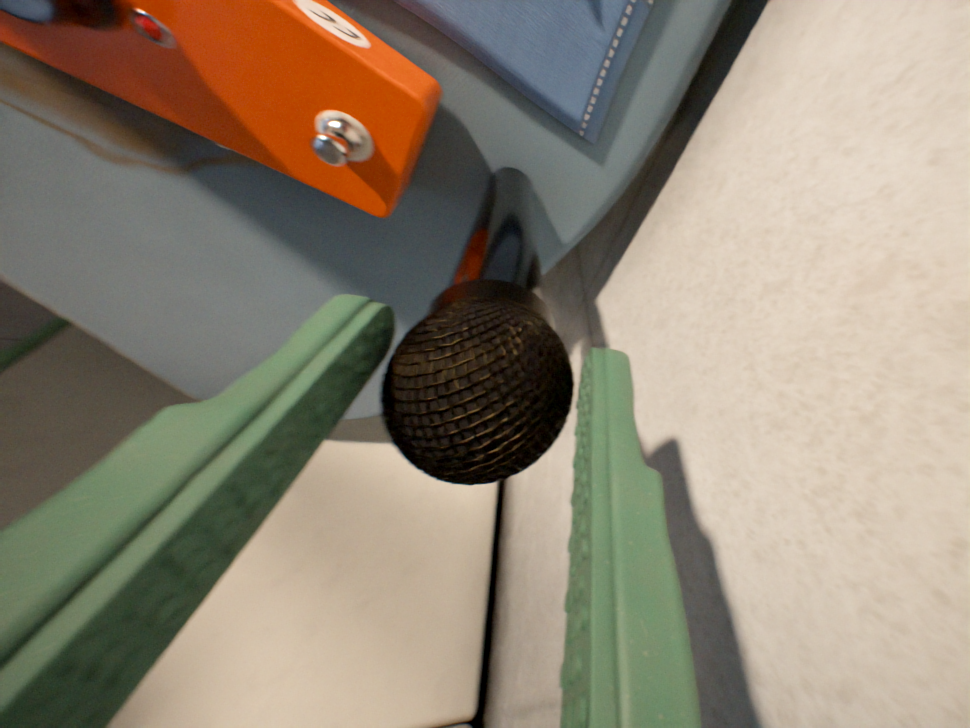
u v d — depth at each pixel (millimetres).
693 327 158
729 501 120
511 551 347
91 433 326
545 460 312
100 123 161
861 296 96
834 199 109
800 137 127
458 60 156
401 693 288
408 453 81
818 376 101
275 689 269
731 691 107
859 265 98
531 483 336
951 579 71
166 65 124
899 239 91
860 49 114
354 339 74
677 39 160
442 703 292
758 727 99
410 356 79
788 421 107
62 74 151
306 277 222
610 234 284
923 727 72
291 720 263
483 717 314
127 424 337
